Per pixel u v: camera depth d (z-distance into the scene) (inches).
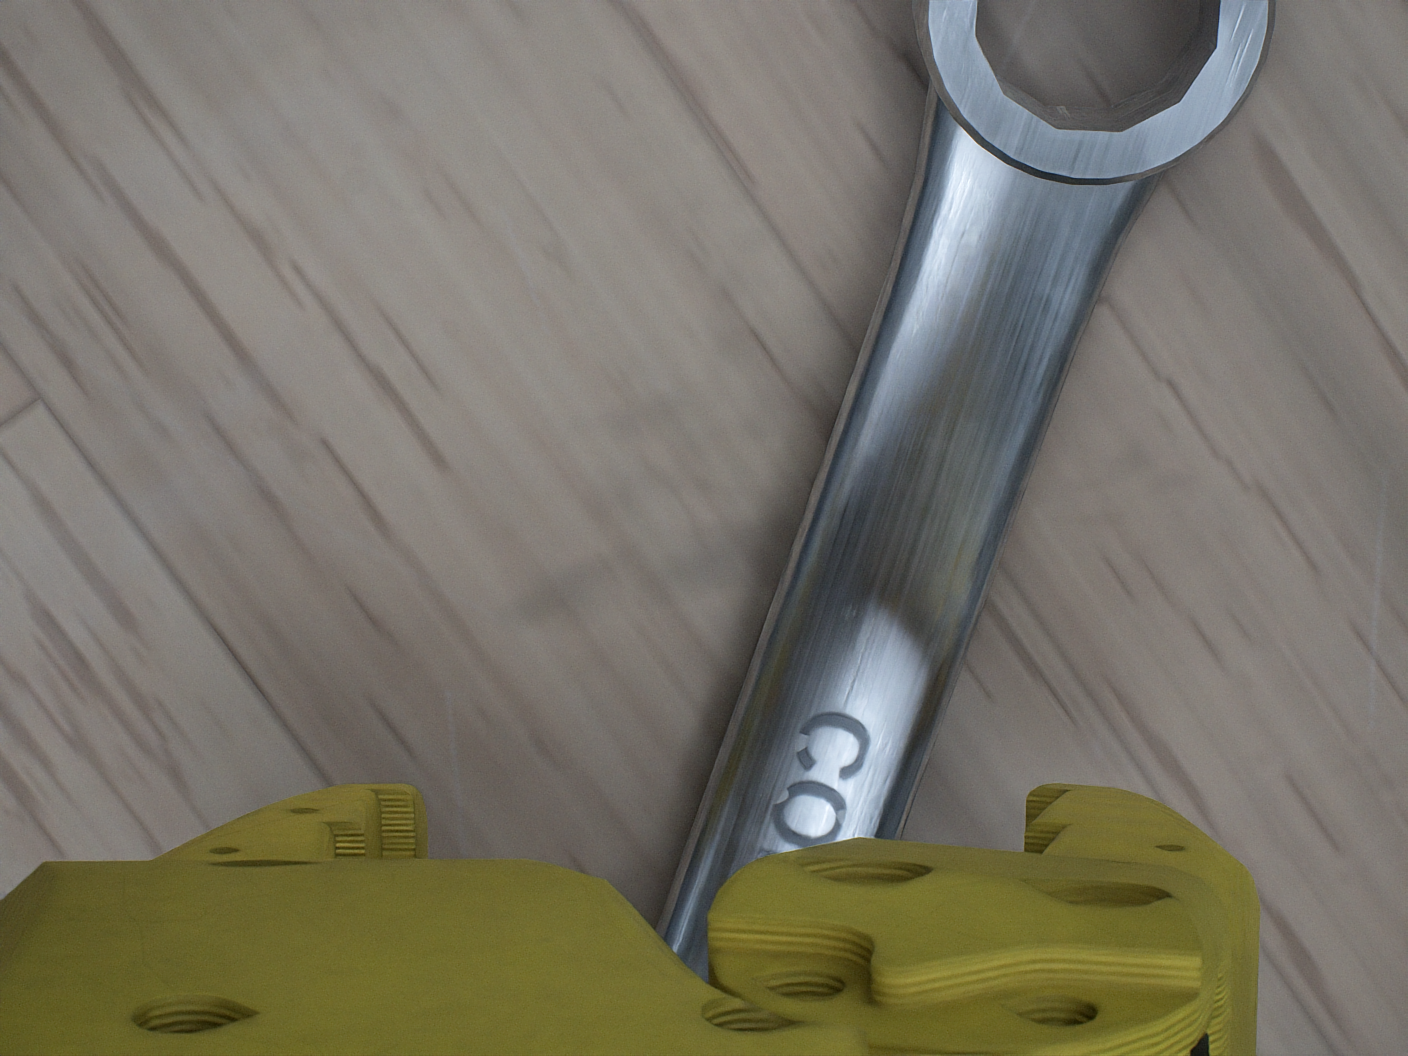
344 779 9.36
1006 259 8.72
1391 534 9.16
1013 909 5.63
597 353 9.06
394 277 9.01
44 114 8.92
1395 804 9.35
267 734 9.33
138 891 5.73
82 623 9.26
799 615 8.97
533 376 9.08
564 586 9.22
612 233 8.98
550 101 8.90
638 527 9.18
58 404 9.11
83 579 9.23
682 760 9.34
